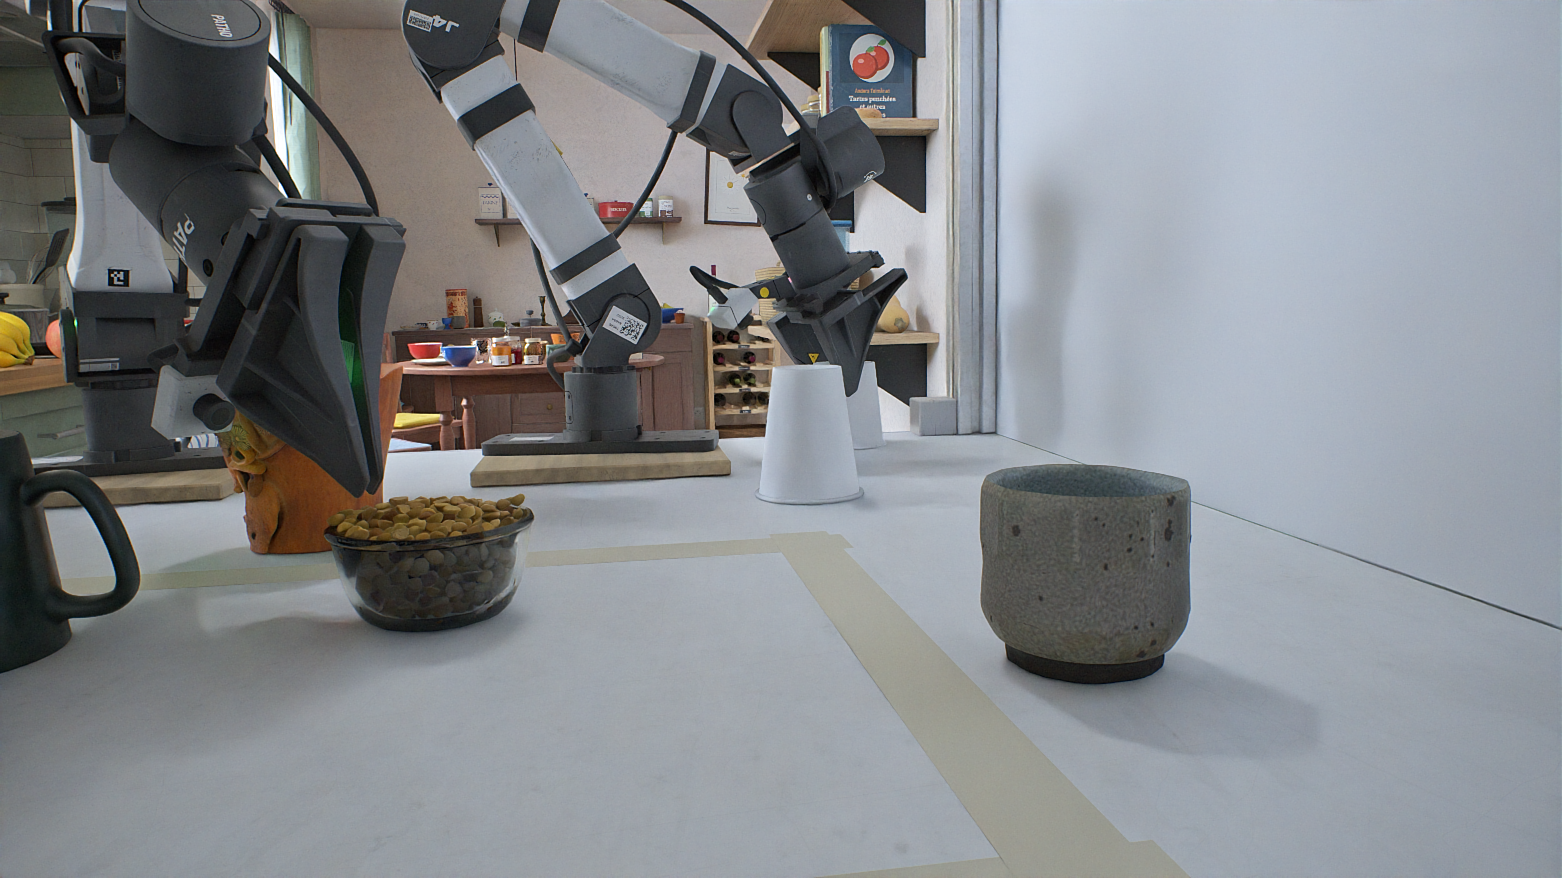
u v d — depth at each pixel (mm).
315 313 468
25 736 352
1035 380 950
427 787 309
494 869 263
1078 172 846
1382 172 514
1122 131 771
